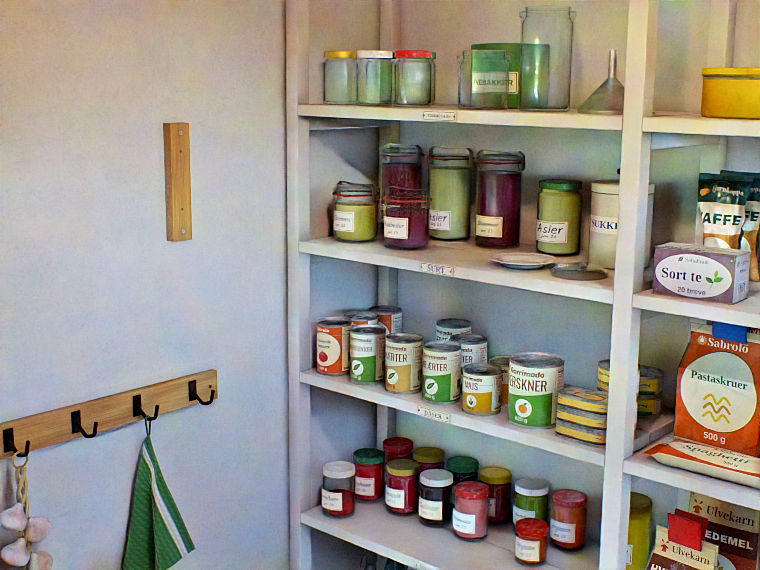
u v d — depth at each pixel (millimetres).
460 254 2058
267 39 2120
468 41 2233
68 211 1835
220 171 2076
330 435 2422
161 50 1934
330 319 2274
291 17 2121
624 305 1712
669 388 2034
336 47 2267
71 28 1792
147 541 2008
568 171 2115
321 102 2256
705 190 1763
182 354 2067
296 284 2222
